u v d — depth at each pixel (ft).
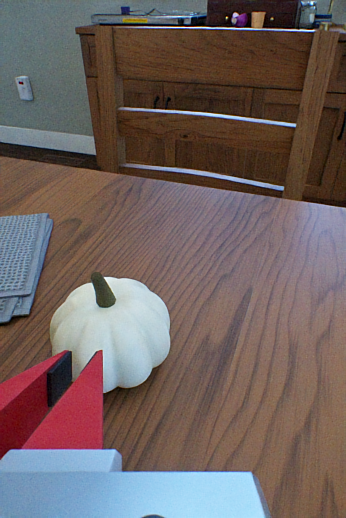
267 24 5.245
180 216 1.543
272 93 5.434
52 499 0.207
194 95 5.850
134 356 0.778
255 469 0.726
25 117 9.173
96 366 0.539
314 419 0.809
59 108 8.680
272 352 0.959
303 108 1.886
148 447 0.762
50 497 0.208
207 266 1.261
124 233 1.438
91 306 0.824
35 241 1.339
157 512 0.197
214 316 1.067
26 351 0.969
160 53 2.068
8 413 0.407
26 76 8.485
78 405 0.401
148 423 0.804
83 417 0.371
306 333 1.012
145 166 2.452
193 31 1.958
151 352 0.830
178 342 0.989
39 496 0.209
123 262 1.284
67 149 9.224
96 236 1.422
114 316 0.793
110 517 0.193
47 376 0.530
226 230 1.450
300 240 1.388
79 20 7.352
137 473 0.230
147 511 0.197
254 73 1.949
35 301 1.125
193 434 0.784
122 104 2.336
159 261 1.287
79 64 7.881
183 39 1.995
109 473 0.230
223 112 5.868
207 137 2.215
